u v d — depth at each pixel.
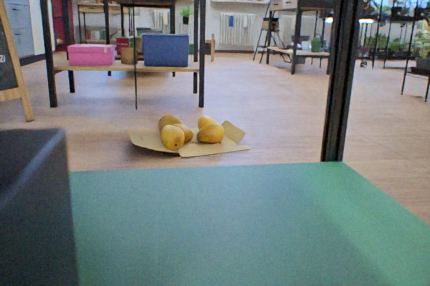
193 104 2.526
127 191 0.659
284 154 1.600
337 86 0.794
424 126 2.147
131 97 2.686
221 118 2.176
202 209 0.604
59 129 0.333
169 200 0.631
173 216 0.579
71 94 2.718
